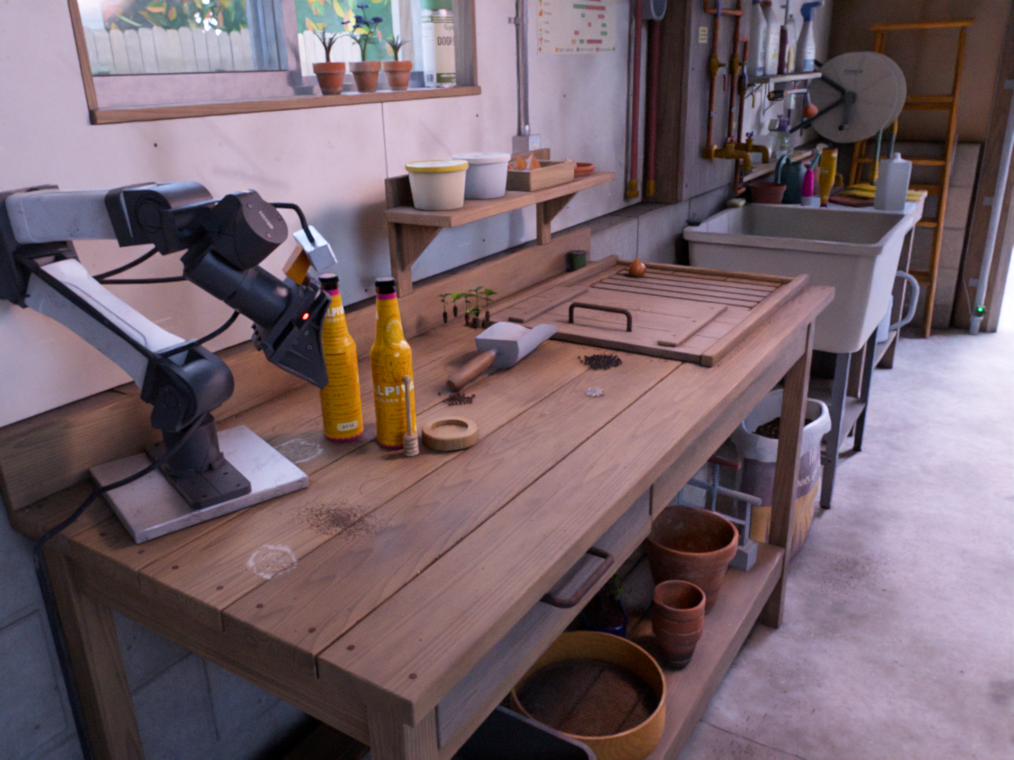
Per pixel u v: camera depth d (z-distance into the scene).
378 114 1.576
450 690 0.720
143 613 0.951
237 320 1.377
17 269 0.972
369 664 0.715
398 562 0.861
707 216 2.915
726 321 1.555
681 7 2.414
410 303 1.548
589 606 1.738
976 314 4.148
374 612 0.783
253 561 0.870
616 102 2.395
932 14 4.009
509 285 1.831
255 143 1.347
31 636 1.060
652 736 1.422
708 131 2.634
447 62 1.730
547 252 1.948
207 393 0.963
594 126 2.308
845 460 2.965
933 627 2.095
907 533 2.505
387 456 1.096
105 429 1.066
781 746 1.748
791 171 3.295
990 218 4.026
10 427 1.092
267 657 0.832
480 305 1.747
